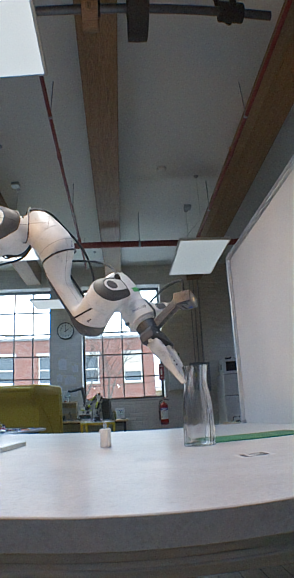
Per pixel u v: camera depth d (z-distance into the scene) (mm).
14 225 1193
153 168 4975
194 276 7996
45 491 458
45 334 7937
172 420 7412
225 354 7818
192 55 3269
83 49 2760
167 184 5355
